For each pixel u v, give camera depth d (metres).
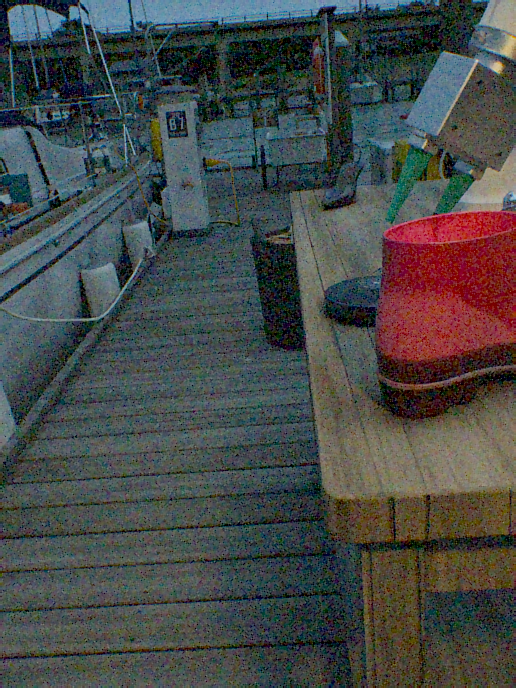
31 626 1.579
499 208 0.990
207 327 3.464
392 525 0.466
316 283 0.950
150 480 2.134
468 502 0.458
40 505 2.057
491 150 0.739
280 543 1.782
